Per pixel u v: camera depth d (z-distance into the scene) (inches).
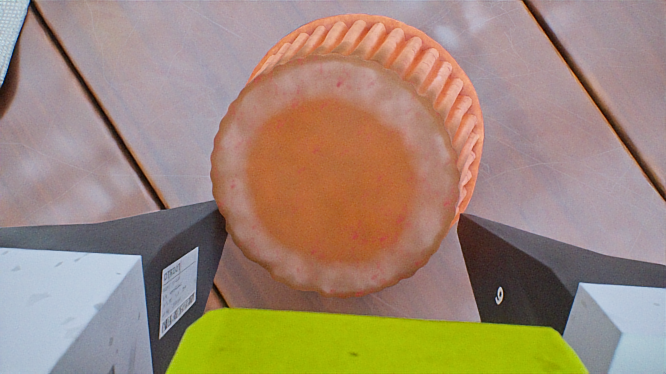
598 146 6.79
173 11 6.79
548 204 6.71
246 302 6.49
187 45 6.76
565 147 6.78
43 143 6.60
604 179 6.76
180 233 3.31
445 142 3.62
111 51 6.72
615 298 2.57
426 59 4.37
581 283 2.69
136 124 6.65
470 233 4.71
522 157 6.75
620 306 2.50
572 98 6.84
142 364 2.78
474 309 6.56
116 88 6.68
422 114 3.58
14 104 6.63
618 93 6.86
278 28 6.81
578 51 6.90
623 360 2.36
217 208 4.39
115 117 6.65
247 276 6.52
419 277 6.58
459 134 4.11
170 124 6.66
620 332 2.31
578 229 6.69
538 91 6.83
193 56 6.75
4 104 6.62
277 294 6.51
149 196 6.60
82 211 6.53
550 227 6.68
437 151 3.64
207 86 6.72
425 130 3.61
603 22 6.94
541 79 6.85
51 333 2.02
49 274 2.42
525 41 6.89
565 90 6.85
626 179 6.76
